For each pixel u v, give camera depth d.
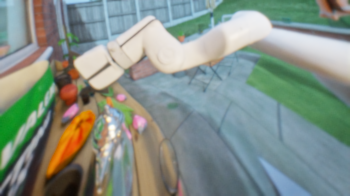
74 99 0.546
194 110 1.163
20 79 0.316
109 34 4.989
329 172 0.968
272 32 0.279
